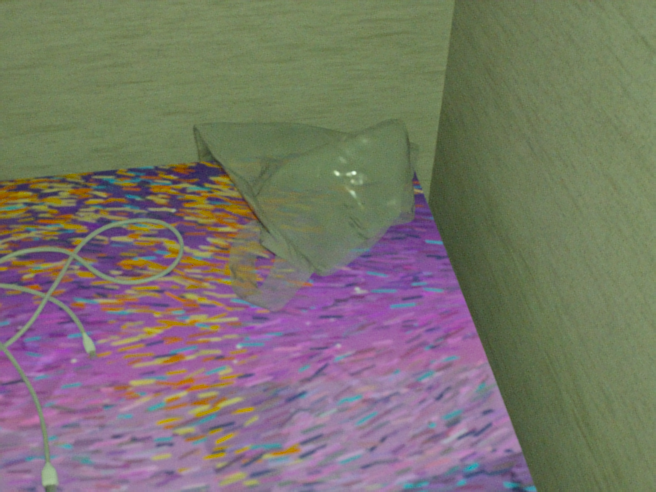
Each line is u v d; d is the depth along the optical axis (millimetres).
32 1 1046
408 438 816
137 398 846
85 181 1106
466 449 807
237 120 1236
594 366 824
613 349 778
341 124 1275
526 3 899
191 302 946
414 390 860
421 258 1006
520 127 960
